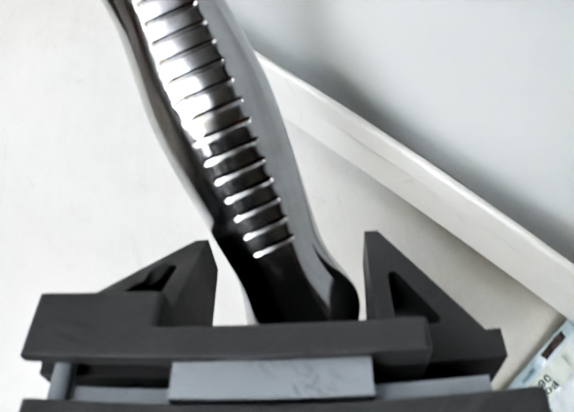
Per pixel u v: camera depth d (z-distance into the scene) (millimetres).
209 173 128
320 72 263
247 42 132
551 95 170
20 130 423
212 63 123
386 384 93
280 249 133
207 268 145
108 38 472
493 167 223
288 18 246
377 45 217
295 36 254
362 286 356
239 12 271
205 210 134
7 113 432
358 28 217
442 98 213
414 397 90
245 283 140
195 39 122
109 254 368
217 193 130
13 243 372
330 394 87
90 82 446
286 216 133
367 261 139
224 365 93
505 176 221
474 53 182
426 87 215
